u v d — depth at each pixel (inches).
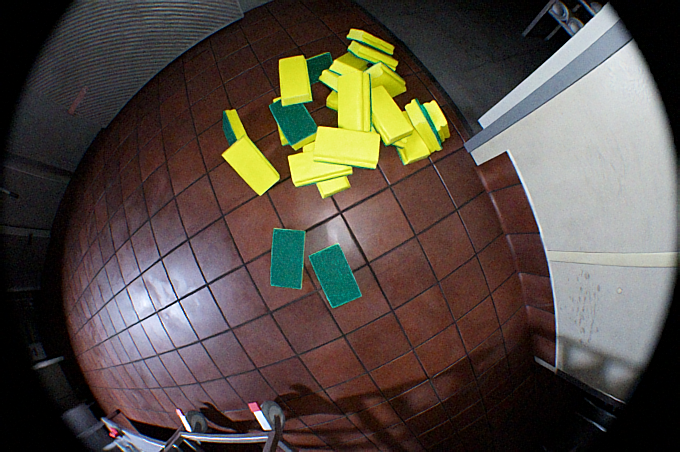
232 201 22.77
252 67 24.45
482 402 20.29
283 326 21.64
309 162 19.91
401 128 18.59
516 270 22.07
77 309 20.53
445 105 23.97
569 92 7.14
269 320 21.68
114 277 21.72
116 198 22.84
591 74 4.20
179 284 21.90
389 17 25.44
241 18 25.67
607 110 4.31
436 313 21.77
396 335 21.58
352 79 17.29
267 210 22.69
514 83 24.66
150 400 19.50
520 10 28.51
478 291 21.93
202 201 22.78
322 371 21.15
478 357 21.12
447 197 22.87
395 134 18.53
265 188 21.47
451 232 22.54
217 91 24.07
